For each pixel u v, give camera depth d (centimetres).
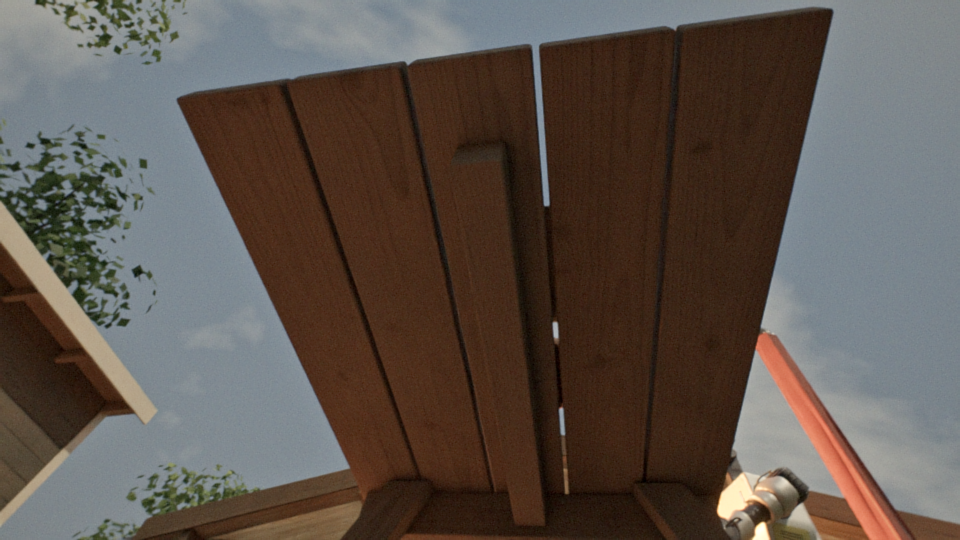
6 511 304.0
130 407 363.2
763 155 53.0
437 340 73.7
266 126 57.1
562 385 76.6
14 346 315.7
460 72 51.4
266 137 57.9
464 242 55.3
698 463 83.6
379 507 90.5
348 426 87.9
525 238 62.0
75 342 343.2
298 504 416.7
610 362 72.6
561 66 50.0
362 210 62.2
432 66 51.4
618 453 84.3
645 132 52.9
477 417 84.2
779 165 53.4
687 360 70.8
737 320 65.8
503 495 93.8
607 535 84.4
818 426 212.6
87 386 362.7
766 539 146.1
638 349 70.6
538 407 79.8
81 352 341.8
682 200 56.9
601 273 63.8
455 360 75.7
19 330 319.2
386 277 67.9
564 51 49.2
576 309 67.6
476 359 75.1
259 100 55.4
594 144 54.3
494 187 51.0
